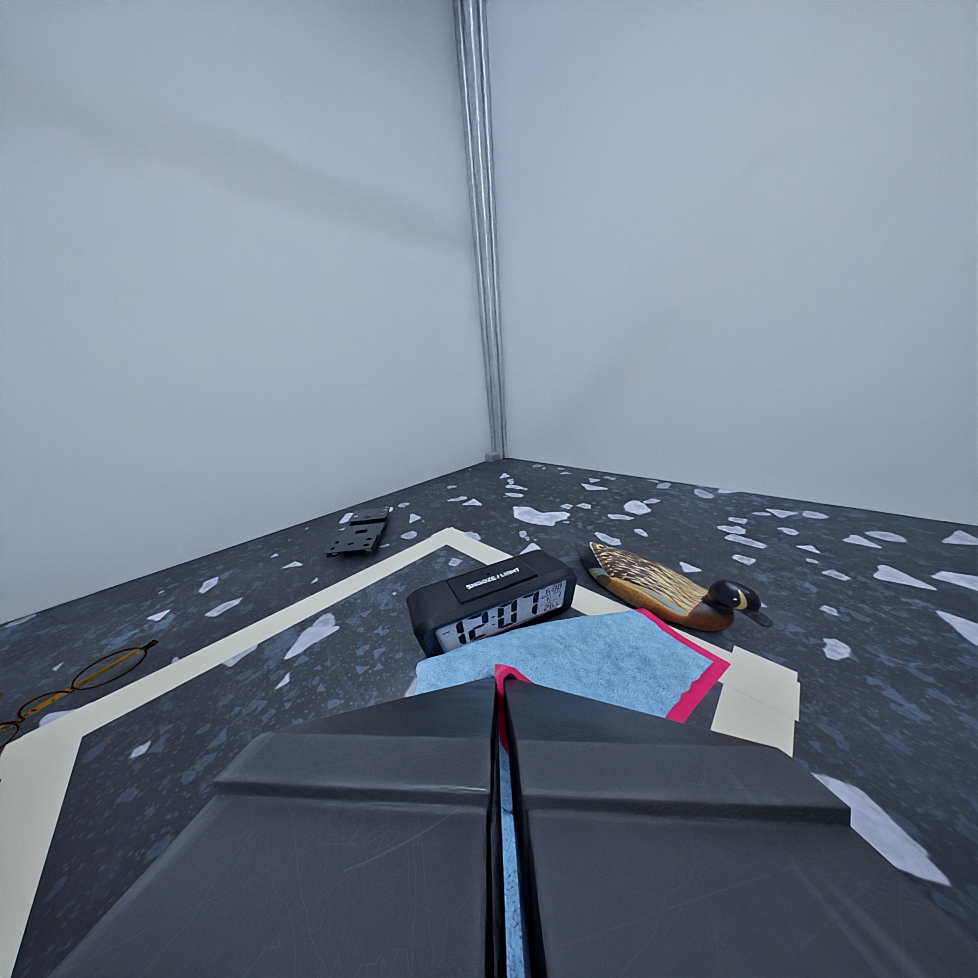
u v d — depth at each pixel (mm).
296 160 300
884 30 211
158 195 253
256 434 373
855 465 340
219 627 261
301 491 442
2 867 131
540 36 320
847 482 352
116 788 155
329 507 485
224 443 354
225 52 247
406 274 418
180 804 146
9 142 203
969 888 105
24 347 239
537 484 536
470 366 569
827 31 223
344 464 472
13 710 202
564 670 180
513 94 360
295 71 276
